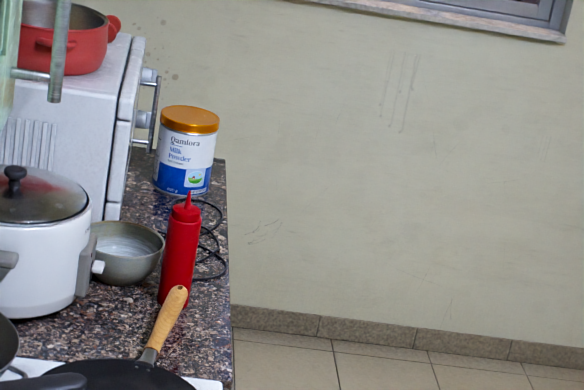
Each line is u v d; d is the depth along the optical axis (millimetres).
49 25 2345
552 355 3955
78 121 2136
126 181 2479
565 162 3707
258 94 3552
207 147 2438
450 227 3762
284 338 3817
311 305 3829
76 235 1846
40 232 1788
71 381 1434
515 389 3776
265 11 3459
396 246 3773
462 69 3569
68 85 2139
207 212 2402
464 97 3603
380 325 3865
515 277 3846
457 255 3801
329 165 3653
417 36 3521
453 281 3834
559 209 3766
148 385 1722
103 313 1932
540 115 3643
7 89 985
